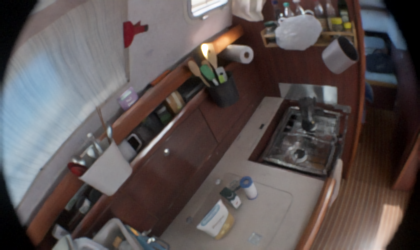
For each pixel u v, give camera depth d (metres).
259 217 0.790
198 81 1.078
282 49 1.090
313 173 0.899
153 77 0.833
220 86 0.883
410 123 0.824
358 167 1.479
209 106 1.032
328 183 0.720
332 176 0.774
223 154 1.185
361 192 1.285
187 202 1.014
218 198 0.964
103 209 0.653
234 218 0.838
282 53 1.111
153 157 0.818
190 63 0.826
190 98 1.008
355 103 0.975
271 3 0.896
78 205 0.641
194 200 1.012
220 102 0.950
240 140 1.228
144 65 0.741
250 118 1.352
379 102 1.732
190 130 0.958
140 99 0.738
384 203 1.056
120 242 0.532
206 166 1.086
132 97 0.741
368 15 1.189
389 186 1.126
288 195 0.810
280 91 1.339
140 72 0.743
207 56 0.944
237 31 1.115
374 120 1.729
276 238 0.677
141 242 0.606
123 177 0.636
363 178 1.367
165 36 0.747
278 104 1.339
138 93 0.838
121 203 0.716
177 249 0.804
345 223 1.176
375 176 1.296
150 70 0.790
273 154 1.134
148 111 0.771
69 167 0.499
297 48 0.852
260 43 1.159
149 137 0.919
